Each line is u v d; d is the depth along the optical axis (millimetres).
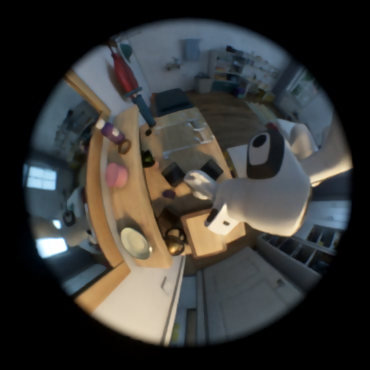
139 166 235
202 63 736
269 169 85
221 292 466
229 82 1145
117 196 208
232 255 1115
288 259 292
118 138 203
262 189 93
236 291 383
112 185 168
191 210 408
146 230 193
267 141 90
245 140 1355
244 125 1394
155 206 459
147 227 194
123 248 176
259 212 88
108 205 194
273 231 69
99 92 105
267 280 280
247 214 109
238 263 859
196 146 483
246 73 805
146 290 124
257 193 98
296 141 141
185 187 461
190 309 787
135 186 207
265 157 91
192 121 506
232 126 1402
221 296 399
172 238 336
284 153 72
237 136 1371
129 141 214
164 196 444
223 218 162
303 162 80
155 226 216
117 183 177
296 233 705
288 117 1084
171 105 674
